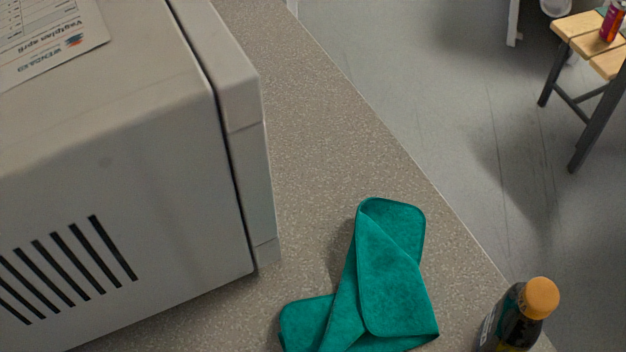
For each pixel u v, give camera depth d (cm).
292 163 61.0
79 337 44.0
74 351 46.2
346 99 67.4
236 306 50.0
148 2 36.5
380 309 48.2
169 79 31.1
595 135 152.8
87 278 37.7
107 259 37.3
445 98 194.4
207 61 32.3
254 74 31.5
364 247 52.5
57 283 36.3
